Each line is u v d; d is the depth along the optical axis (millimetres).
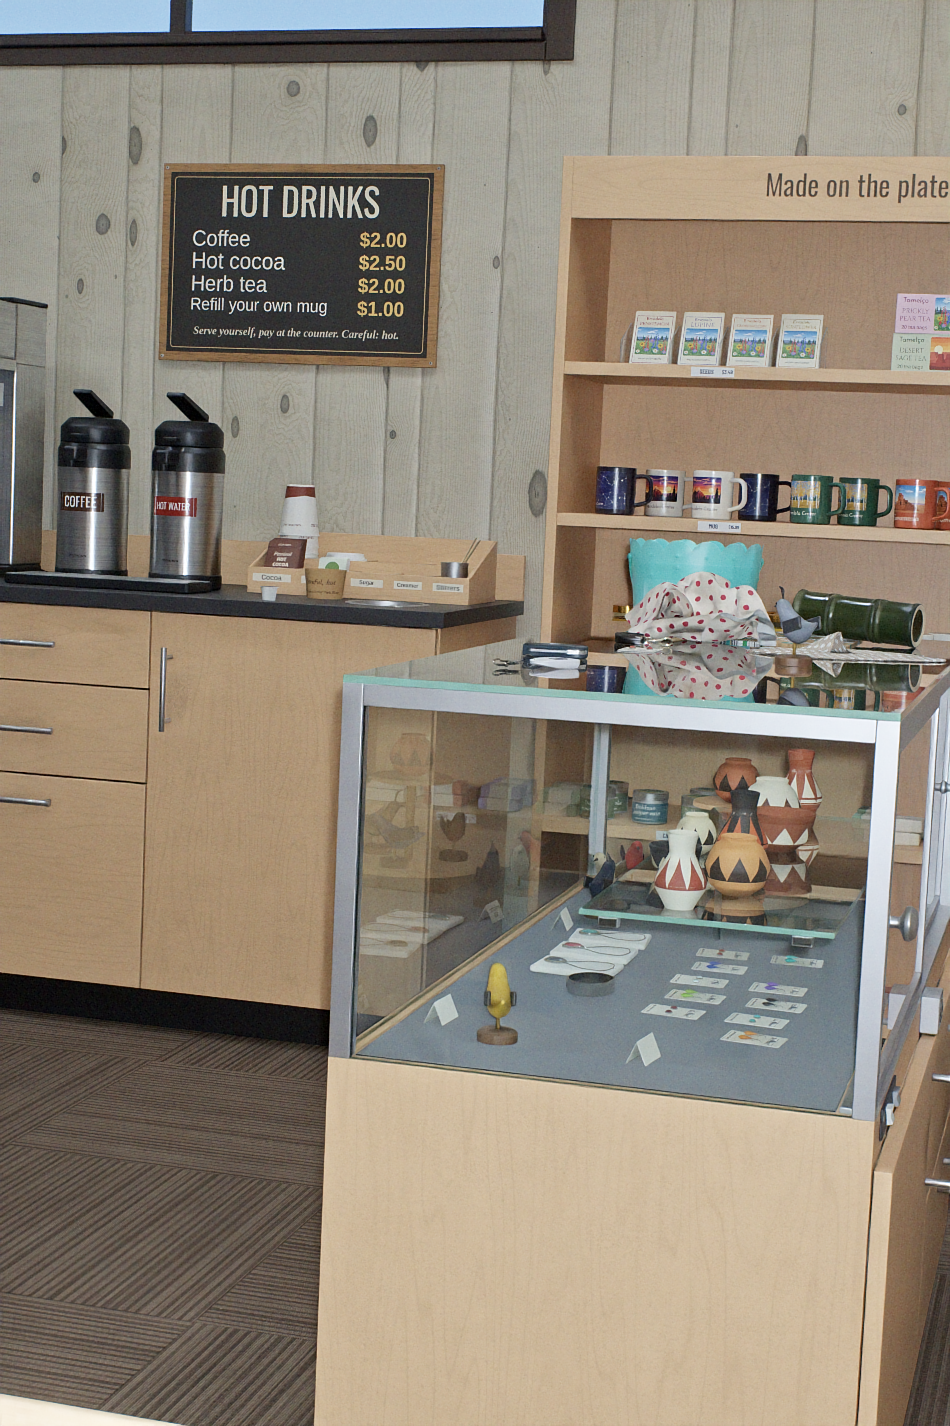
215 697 4370
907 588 4557
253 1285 3108
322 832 4332
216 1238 3294
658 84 4632
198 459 4593
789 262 4566
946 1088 2962
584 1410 2178
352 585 4582
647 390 4671
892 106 4504
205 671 4371
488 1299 2196
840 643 2799
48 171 5032
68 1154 3666
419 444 4848
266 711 4343
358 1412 2245
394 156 4803
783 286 4574
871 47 4506
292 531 4726
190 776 4400
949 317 4188
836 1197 2090
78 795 4472
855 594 4587
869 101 4516
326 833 4330
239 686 4354
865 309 4532
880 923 2056
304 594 4613
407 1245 2215
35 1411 797
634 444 4689
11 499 4837
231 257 4909
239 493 4971
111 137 4982
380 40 4760
